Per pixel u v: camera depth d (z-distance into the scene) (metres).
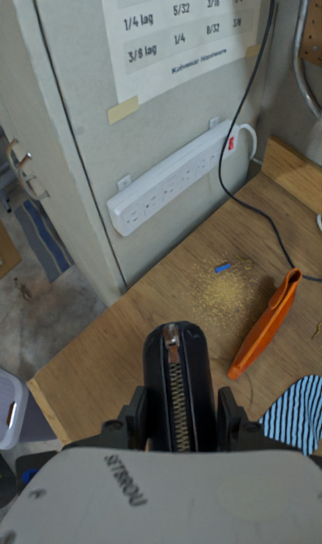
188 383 0.151
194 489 0.062
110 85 0.255
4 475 0.912
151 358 0.161
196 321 0.435
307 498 0.054
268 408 0.362
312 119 0.433
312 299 0.440
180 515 0.052
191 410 0.143
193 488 0.063
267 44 0.386
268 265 0.477
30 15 0.157
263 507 0.052
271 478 0.065
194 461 0.078
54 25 0.175
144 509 0.054
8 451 1.057
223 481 0.065
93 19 0.194
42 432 0.940
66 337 1.348
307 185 0.507
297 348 0.402
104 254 0.435
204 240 0.509
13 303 1.452
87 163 0.300
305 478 0.063
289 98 0.445
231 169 0.579
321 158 0.467
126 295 0.463
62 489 0.060
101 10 0.193
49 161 0.362
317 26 0.298
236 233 0.513
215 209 0.644
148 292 0.464
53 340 1.341
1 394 0.770
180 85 0.324
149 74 0.279
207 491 0.061
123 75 0.257
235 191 0.669
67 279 1.513
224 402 0.135
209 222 0.528
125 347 0.420
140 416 0.125
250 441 0.099
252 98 0.462
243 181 0.669
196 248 0.501
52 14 0.167
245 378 0.387
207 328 0.429
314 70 0.370
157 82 0.295
